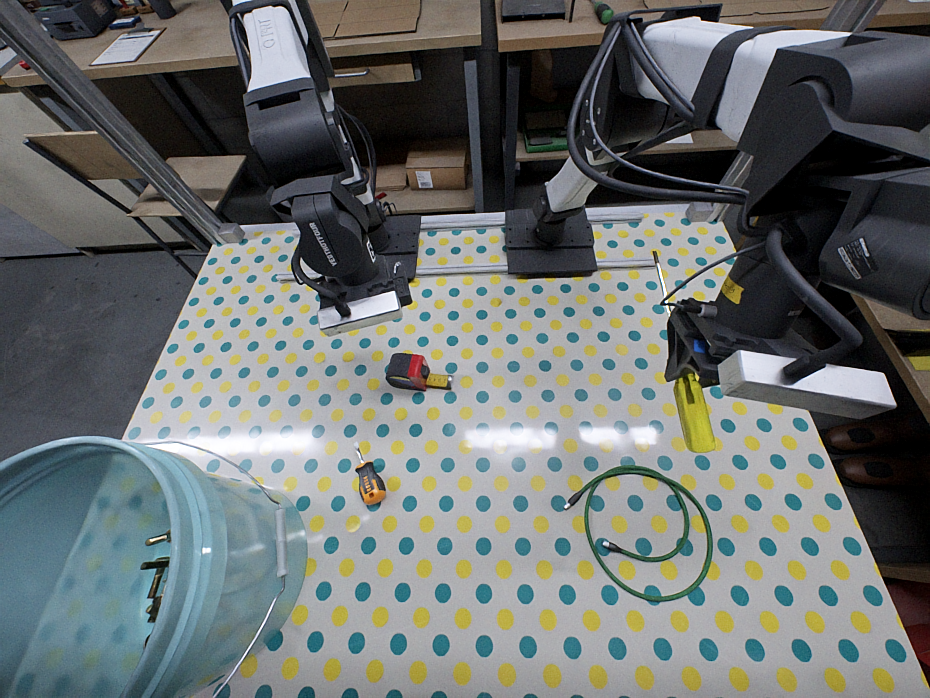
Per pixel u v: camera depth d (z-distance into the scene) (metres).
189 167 1.545
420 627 0.494
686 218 0.822
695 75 0.277
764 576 0.496
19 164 1.423
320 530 0.560
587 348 0.681
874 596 0.477
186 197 0.763
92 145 1.129
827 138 0.192
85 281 1.883
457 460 0.598
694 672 0.453
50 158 1.163
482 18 1.463
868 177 0.187
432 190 1.714
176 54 1.077
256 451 0.627
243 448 0.631
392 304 0.380
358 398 0.662
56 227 1.734
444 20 1.064
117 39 1.155
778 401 0.226
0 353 1.694
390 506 0.570
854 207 0.194
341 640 0.492
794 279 0.188
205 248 1.840
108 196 1.340
